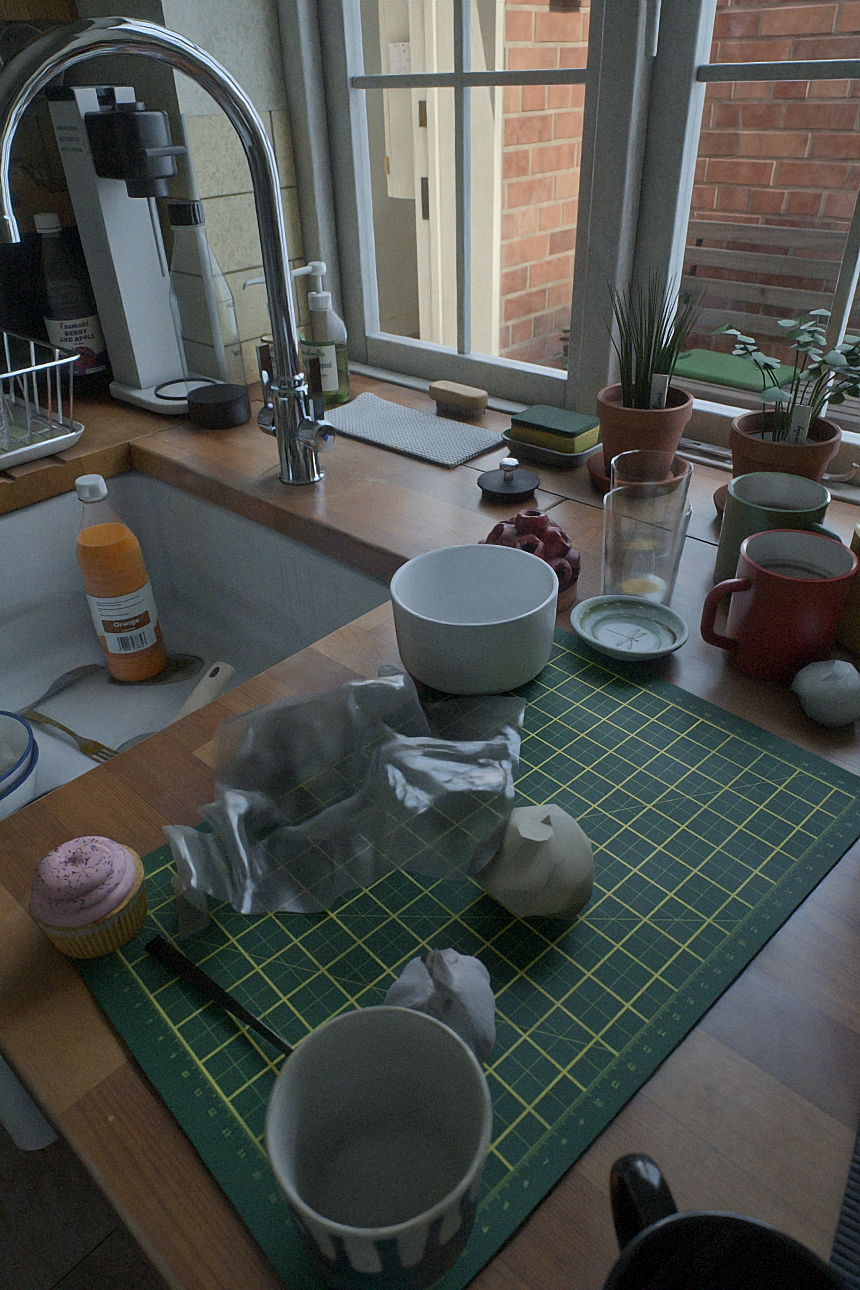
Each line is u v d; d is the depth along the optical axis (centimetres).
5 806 88.5
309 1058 32.2
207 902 49.8
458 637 60.5
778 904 48.5
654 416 89.3
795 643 63.4
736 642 66.5
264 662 115.1
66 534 113.9
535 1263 34.6
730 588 62.8
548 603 62.0
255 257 127.2
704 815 54.4
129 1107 40.3
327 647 72.2
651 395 89.4
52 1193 119.4
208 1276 34.6
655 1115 39.3
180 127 112.2
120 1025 43.5
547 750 60.0
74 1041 43.2
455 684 63.2
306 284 135.7
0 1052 45.1
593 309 103.4
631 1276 27.4
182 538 117.4
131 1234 36.2
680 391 94.7
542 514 74.5
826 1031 42.4
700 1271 29.0
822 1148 37.9
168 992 45.0
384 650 71.5
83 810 56.9
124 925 46.7
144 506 119.9
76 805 57.3
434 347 130.7
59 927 44.8
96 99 107.2
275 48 118.2
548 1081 40.5
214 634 121.6
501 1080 40.6
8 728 96.0
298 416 96.3
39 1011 44.6
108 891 45.3
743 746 59.7
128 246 117.0
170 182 118.6
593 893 49.5
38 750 93.3
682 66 88.5
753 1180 36.9
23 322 128.6
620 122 91.4
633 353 106.8
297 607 104.4
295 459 99.0
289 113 122.8
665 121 92.1
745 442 82.7
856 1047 41.7
